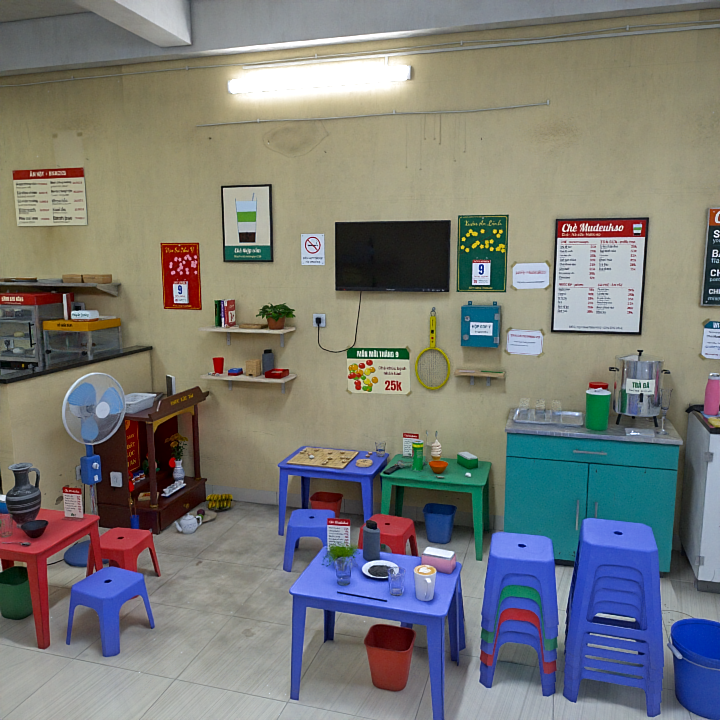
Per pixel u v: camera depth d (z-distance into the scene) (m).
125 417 4.059
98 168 4.627
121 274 4.708
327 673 2.780
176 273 4.576
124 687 2.692
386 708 2.566
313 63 4.085
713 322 3.674
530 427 3.642
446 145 3.936
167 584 3.532
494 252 3.950
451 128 3.913
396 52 3.935
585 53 3.650
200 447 4.746
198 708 2.568
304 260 4.297
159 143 4.465
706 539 3.335
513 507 3.703
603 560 2.515
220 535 4.146
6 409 3.534
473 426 4.155
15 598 3.146
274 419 4.543
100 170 4.625
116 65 4.465
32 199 4.813
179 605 3.322
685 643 2.696
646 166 3.651
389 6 3.791
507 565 2.609
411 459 4.180
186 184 4.456
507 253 3.933
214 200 4.416
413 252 4.014
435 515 3.970
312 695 2.642
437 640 2.411
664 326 3.752
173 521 4.302
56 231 4.807
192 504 4.524
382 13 3.808
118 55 4.320
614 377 3.871
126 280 4.704
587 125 3.703
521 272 3.926
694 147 3.571
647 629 2.481
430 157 3.973
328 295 4.292
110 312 4.784
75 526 3.161
